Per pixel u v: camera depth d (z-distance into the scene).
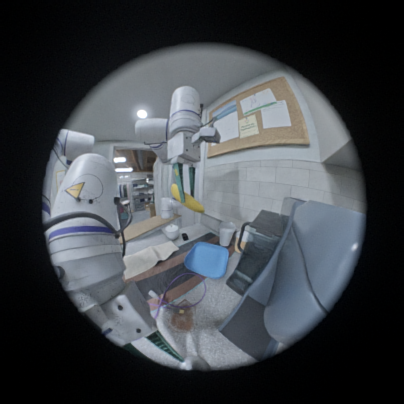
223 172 0.467
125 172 2.748
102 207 0.052
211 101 0.364
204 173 0.603
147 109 0.341
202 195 0.653
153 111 0.391
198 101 0.119
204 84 0.198
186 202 0.213
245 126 0.275
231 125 0.330
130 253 0.258
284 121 0.133
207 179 0.587
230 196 0.458
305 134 0.093
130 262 0.206
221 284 0.194
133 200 3.377
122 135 0.545
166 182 1.387
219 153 0.443
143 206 3.842
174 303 0.123
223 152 0.420
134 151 1.458
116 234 0.065
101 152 0.466
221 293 0.163
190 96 0.099
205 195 0.631
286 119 0.122
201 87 0.224
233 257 0.316
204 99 0.344
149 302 0.104
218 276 0.224
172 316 0.085
